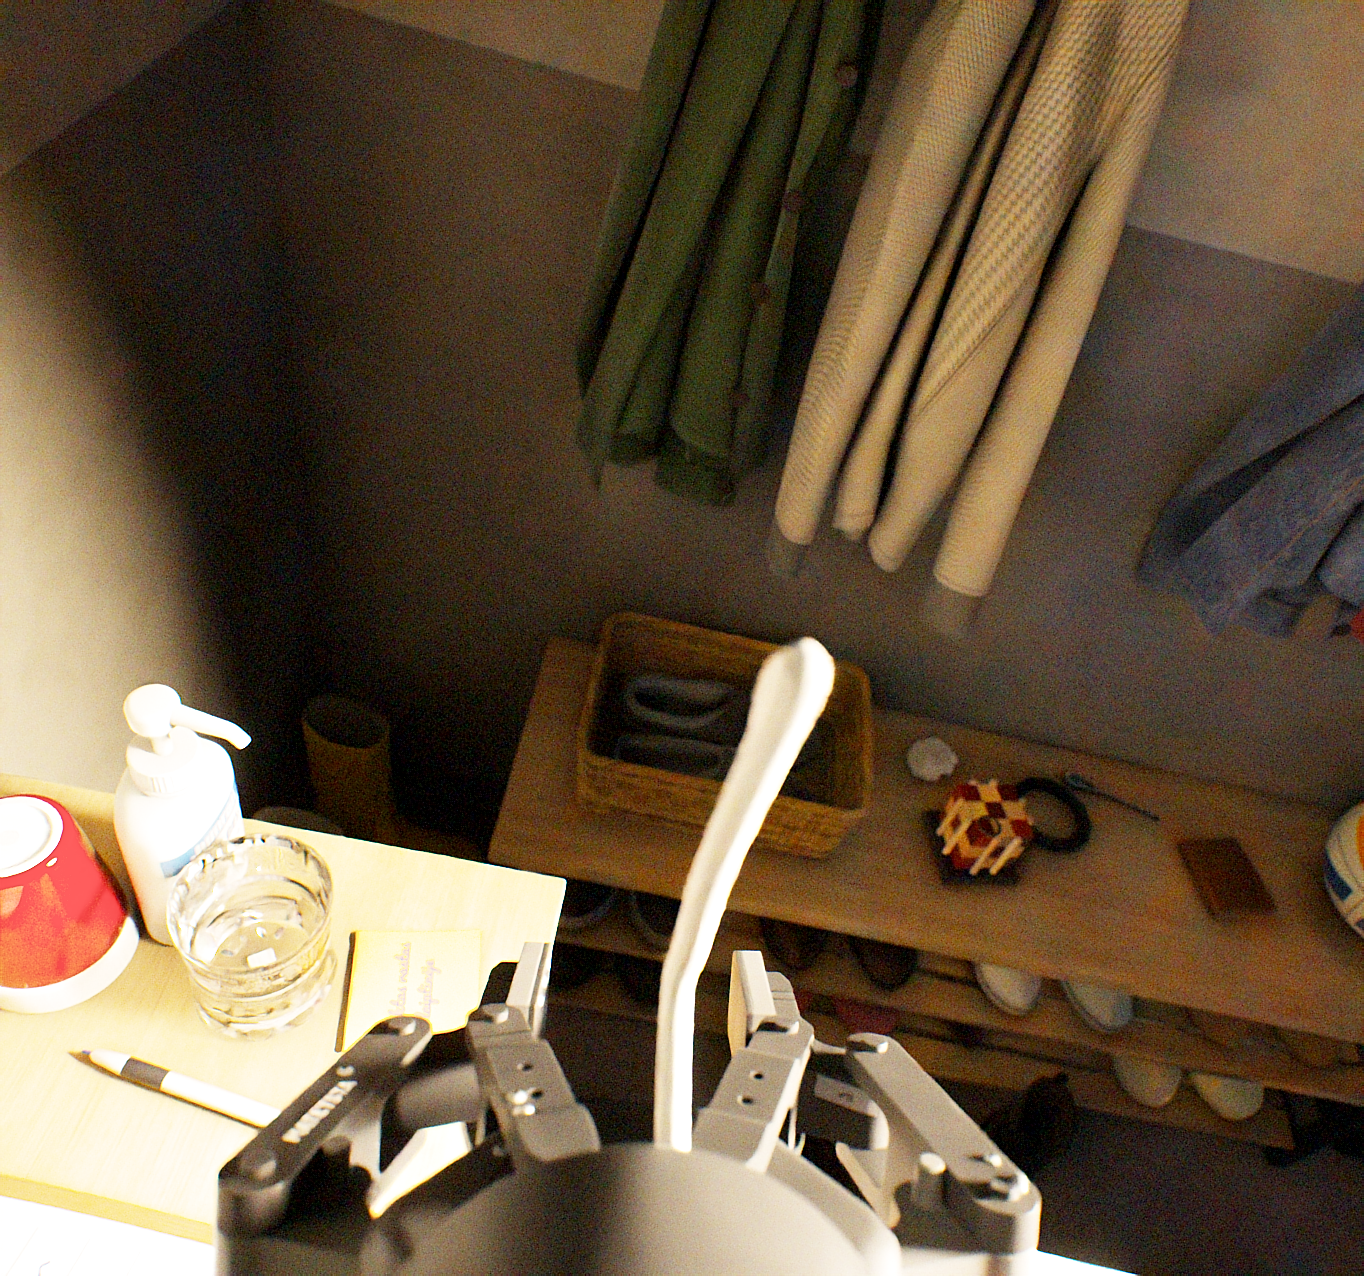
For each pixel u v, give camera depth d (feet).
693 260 2.990
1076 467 3.965
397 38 3.132
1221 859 4.757
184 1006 2.063
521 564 4.581
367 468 4.284
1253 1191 5.438
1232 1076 4.904
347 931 2.228
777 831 4.187
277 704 4.691
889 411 3.028
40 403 2.434
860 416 3.199
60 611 2.716
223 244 3.182
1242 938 4.566
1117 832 4.805
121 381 2.765
